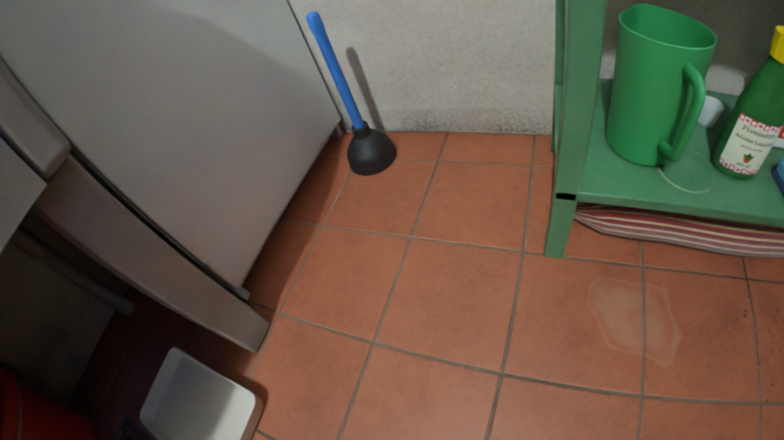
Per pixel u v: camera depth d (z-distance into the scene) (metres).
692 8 0.343
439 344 0.470
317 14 0.495
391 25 0.576
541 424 0.365
